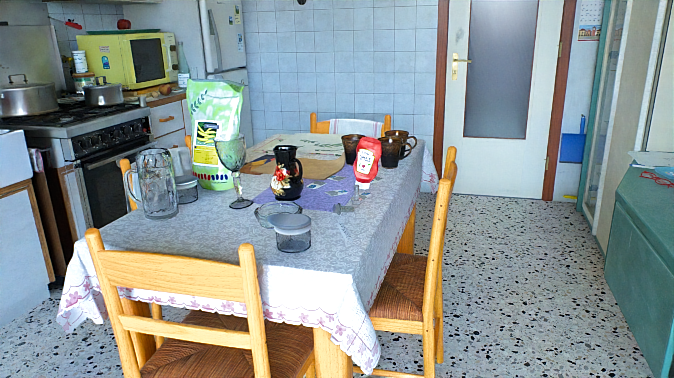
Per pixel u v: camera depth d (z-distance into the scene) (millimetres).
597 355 1913
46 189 2323
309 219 1115
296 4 3595
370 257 1159
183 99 3114
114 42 2810
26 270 2240
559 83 3258
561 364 1870
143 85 2947
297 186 1390
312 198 1429
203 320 1413
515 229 3071
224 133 1505
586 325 2100
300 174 1357
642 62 2214
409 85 3549
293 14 3625
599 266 2590
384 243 1330
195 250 1125
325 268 1025
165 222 1295
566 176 3447
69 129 2195
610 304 2247
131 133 2573
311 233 1202
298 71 3754
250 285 968
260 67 3832
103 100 2521
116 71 2868
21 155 2154
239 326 1379
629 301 1487
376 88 3624
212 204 1416
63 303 1192
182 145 3138
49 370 1917
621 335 2028
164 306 2335
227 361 1237
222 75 3439
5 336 2139
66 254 2426
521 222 3173
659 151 2137
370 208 1349
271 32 3718
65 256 2433
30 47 2614
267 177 1651
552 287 2403
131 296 1191
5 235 2128
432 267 1383
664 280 1244
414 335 2068
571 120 3322
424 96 3543
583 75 3215
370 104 3676
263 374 1061
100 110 2586
